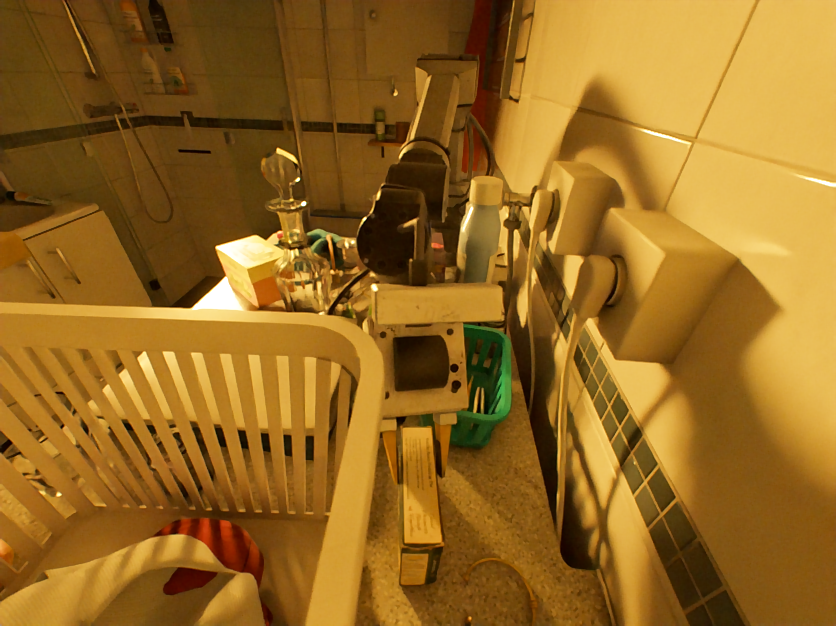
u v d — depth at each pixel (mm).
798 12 173
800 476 158
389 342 300
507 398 393
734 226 202
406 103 1811
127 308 248
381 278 278
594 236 379
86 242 1224
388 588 310
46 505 316
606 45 385
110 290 1327
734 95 208
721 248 209
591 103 415
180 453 310
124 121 1819
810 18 167
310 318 244
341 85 1787
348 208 2168
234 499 339
